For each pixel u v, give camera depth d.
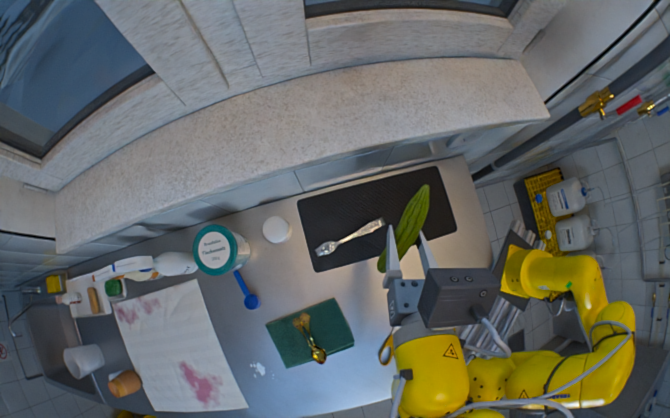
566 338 1.263
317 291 0.607
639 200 0.713
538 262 0.469
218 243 0.499
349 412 1.355
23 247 0.270
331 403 0.561
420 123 0.373
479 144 0.598
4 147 0.138
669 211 0.422
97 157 0.359
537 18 0.242
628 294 0.817
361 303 0.602
